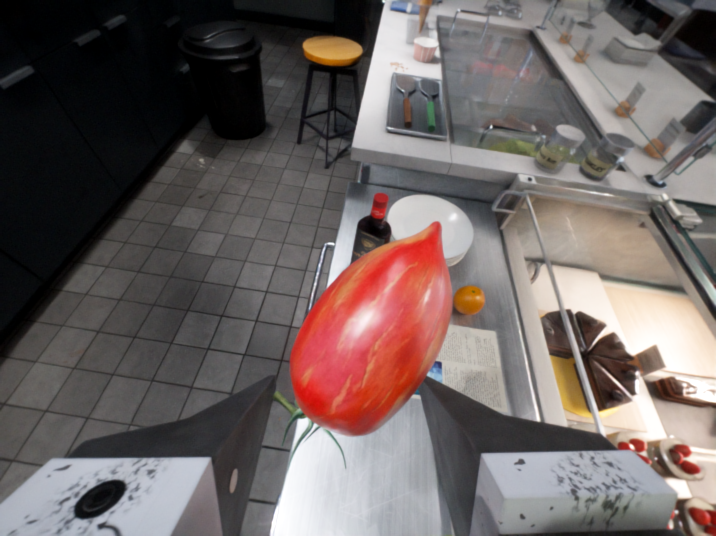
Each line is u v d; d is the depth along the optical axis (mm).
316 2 3230
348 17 2816
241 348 1249
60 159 1217
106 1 1303
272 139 2128
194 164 1897
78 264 1409
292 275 1480
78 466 67
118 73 1422
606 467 67
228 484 79
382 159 632
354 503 350
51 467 66
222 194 1764
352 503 349
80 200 1332
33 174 1126
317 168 1981
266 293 1411
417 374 101
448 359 461
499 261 586
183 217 1634
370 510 347
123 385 1128
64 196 1258
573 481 64
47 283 1320
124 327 1255
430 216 594
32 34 1050
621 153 573
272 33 3276
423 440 394
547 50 1081
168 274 1421
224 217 1660
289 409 122
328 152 2093
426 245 110
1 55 973
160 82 1702
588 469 66
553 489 62
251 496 973
